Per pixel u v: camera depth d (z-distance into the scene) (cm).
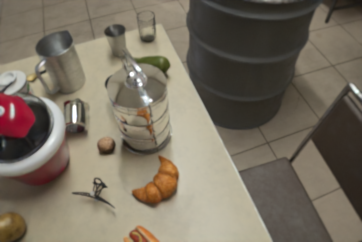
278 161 108.6
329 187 149.8
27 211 69.6
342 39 224.0
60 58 81.2
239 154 163.4
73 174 75.8
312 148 164.5
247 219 68.2
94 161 78.2
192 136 82.6
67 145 73.6
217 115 168.7
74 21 242.3
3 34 235.2
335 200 145.3
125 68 70.2
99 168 76.9
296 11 110.6
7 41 229.1
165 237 66.0
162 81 67.5
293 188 101.9
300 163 159.0
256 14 109.8
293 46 129.0
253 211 69.3
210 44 132.8
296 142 167.2
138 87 65.0
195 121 85.7
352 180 79.7
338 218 139.6
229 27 119.4
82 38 227.8
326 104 183.9
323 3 255.4
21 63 102.5
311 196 147.2
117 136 82.9
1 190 72.9
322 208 143.0
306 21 120.8
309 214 95.9
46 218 68.6
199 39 136.7
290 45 126.8
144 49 105.1
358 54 213.1
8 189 73.1
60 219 68.5
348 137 79.4
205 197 71.8
